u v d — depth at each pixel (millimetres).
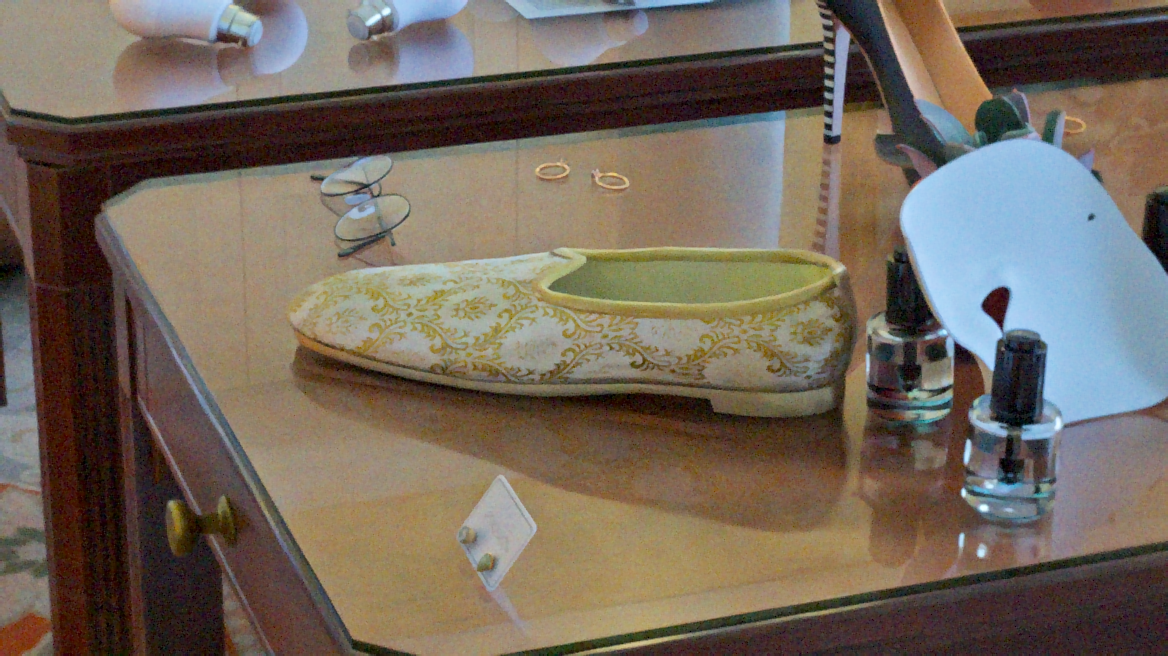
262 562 1324
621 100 1854
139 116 1740
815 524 1240
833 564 1205
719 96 1879
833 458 1302
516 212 1594
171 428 1510
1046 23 1952
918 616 1180
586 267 1396
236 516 1370
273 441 1311
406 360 1357
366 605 1166
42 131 1726
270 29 1913
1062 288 1346
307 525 1232
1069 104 1788
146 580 1658
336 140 1798
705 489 1270
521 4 1955
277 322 1442
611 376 1335
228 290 1481
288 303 1465
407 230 1565
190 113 1748
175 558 1659
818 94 1914
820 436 1324
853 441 1320
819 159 1684
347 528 1230
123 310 1592
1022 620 1209
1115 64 1993
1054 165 1330
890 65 1594
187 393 1382
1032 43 1945
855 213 1600
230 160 1777
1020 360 1210
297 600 1199
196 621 1681
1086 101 1794
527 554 1210
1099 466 1298
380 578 1188
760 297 1379
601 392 1341
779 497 1264
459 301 1350
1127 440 1325
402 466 1288
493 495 1201
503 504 1190
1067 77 1983
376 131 1798
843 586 1187
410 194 1619
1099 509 1258
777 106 1906
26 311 2552
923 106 1417
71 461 1818
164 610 1670
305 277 1499
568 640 1141
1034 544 1225
